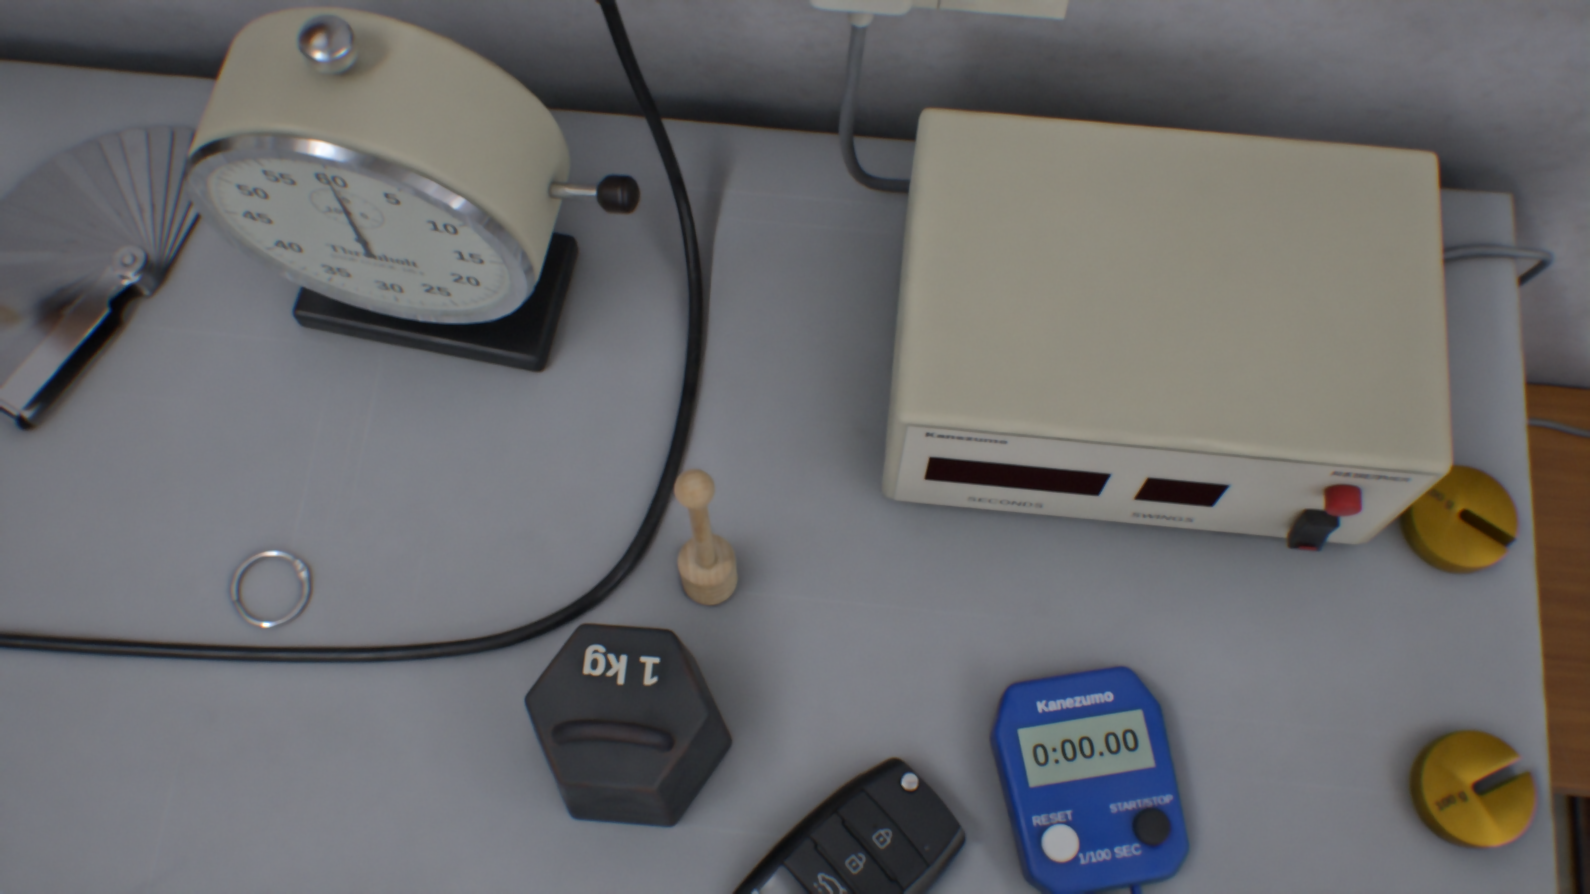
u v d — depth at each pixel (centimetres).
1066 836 51.8
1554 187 64.6
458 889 53.1
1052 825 52.2
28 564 57.1
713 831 53.8
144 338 60.2
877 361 60.0
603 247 61.7
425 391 59.5
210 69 66.5
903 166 63.0
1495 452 58.8
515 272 51.4
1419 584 57.0
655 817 52.3
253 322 60.5
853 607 56.6
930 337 50.7
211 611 56.5
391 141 46.8
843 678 55.7
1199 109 61.9
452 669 55.8
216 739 54.9
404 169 46.8
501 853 53.5
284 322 60.5
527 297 53.6
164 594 56.7
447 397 59.4
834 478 58.3
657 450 58.7
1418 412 49.8
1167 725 55.1
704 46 61.3
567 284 60.5
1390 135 62.3
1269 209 52.4
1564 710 76.0
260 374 59.7
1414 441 49.5
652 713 49.7
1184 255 51.7
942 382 50.1
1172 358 50.4
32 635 55.7
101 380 59.6
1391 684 55.7
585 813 52.6
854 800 52.7
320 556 57.2
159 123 63.6
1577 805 132.0
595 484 58.2
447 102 47.9
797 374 59.8
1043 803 52.5
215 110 48.6
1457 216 62.3
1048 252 51.8
